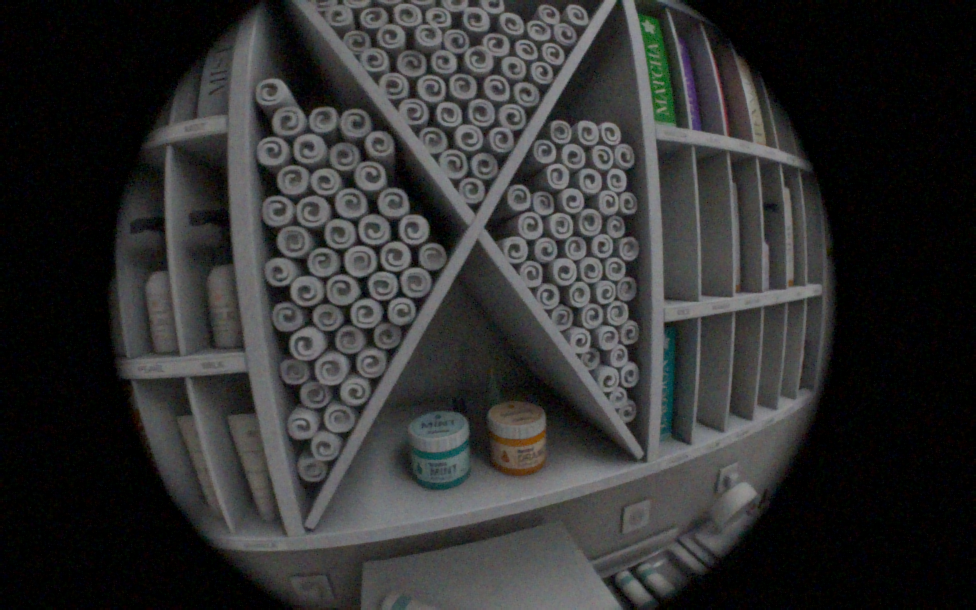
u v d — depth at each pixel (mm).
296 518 272
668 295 408
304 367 284
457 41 294
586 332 337
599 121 393
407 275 295
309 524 277
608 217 344
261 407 260
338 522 296
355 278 301
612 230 345
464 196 297
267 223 266
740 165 398
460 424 367
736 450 825
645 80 319
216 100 259
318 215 272
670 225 393
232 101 235
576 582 465
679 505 788
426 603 445
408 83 292
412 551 625
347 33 267
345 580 597
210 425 269
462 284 596
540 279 325
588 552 730
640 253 350
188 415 314
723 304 366
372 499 332
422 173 297
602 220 351
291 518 271
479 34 293
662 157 391
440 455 340
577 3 341
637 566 704
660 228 335
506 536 586
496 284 357
